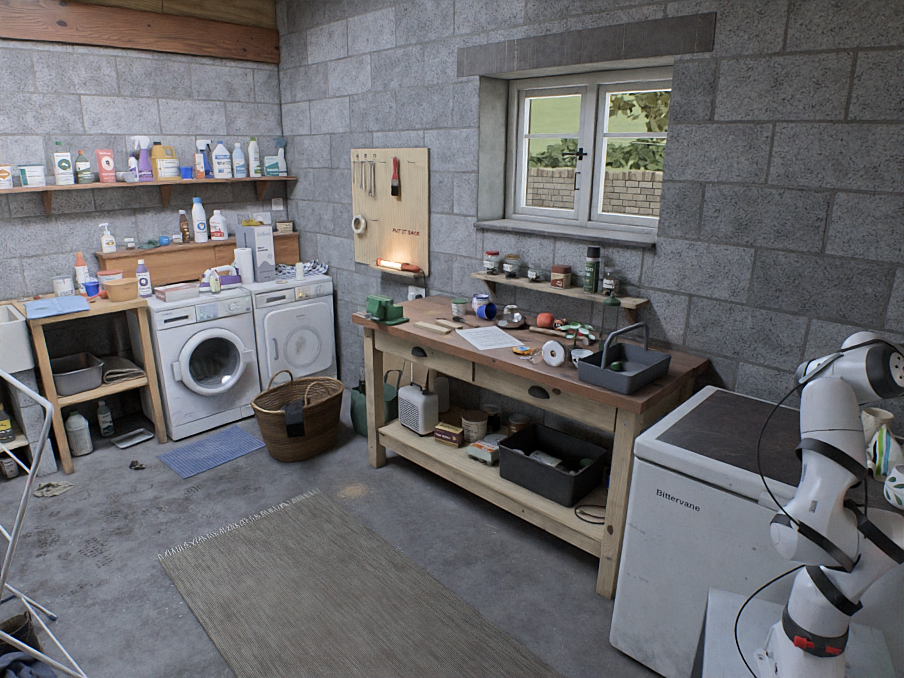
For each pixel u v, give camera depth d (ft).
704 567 5.360
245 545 8.186
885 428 5.078
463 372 8.246
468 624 6.825
